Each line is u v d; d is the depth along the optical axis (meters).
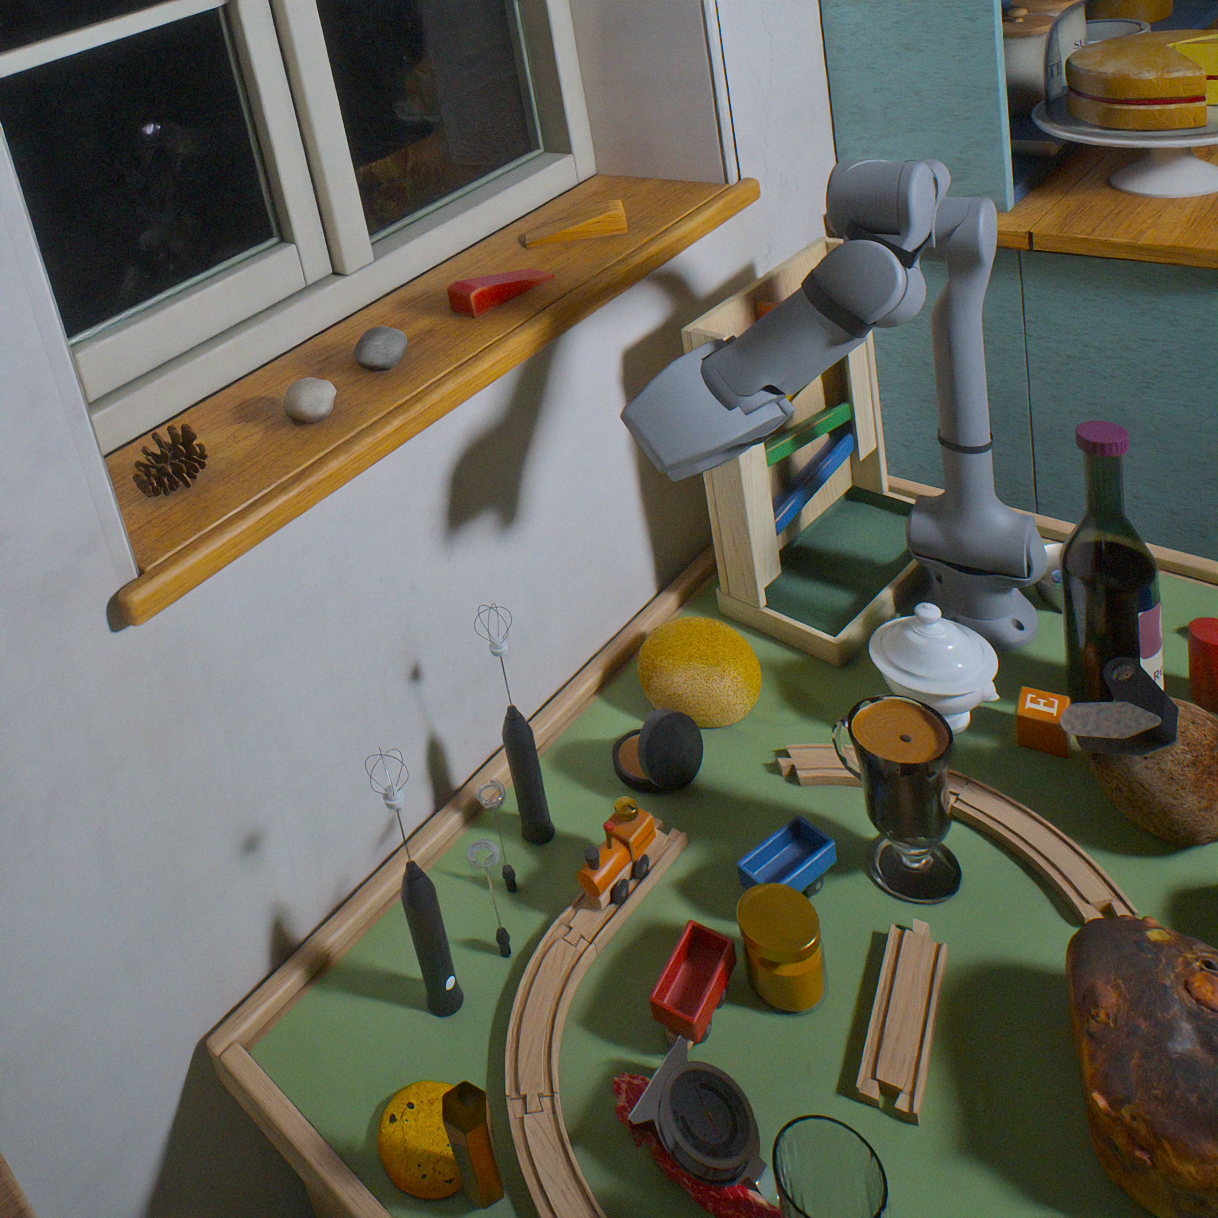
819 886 0.977
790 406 0.987
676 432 0.966
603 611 1.303
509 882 1.046
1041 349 1.423
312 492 0.982
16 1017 0.861
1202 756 0.914
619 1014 0.924
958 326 1.120
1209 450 1.317
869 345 1.358
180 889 0.951
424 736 1.127
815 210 1.552
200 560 0.912
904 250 0.905
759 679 1.185
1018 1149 0.777
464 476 1.140
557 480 1.235
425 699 1.125
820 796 1.070
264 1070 0.948
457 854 1.102
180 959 0.956
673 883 1.021
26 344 0.831
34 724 0.854
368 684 1.074
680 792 1.110
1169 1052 0.728
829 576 1.333
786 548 1.389
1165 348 1.316
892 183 0.921
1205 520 1.346
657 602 1.345
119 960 0.917
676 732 1.105
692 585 1.368
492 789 1.156
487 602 1.174
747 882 0.968
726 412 0.965
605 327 1.271
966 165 1.445
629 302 1.296
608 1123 0.850
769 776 1.103
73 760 0.877
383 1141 0.865
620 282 1.243
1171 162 1.379
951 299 1.114
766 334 0.964
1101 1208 0.737
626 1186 0.810
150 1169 0.950
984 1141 0.785
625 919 0.998
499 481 1.174
